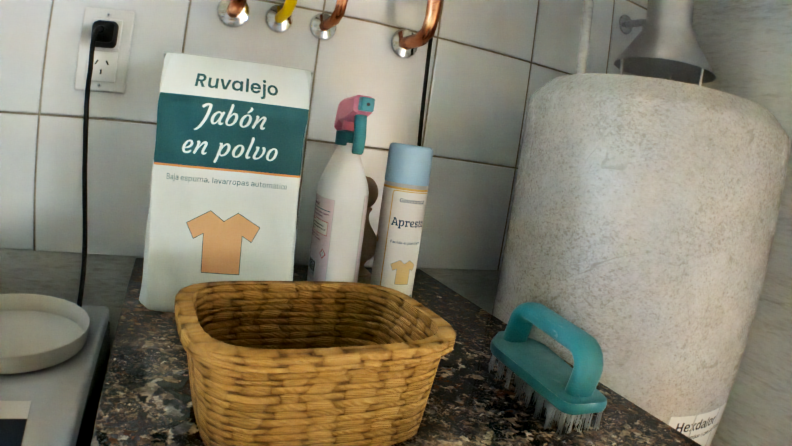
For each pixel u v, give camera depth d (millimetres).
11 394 391
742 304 588
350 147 619
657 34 684
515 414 425
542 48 919
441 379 479
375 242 751
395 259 661
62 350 460
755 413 768
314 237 645
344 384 320
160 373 405
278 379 299
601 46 973
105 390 359
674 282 573
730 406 820
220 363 283
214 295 397
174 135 508
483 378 492
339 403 322
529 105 760
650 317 587
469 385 473
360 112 588
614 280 604
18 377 421
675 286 574
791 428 696
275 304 429
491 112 905
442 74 853
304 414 313
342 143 620
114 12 632
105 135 673
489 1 857
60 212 668
